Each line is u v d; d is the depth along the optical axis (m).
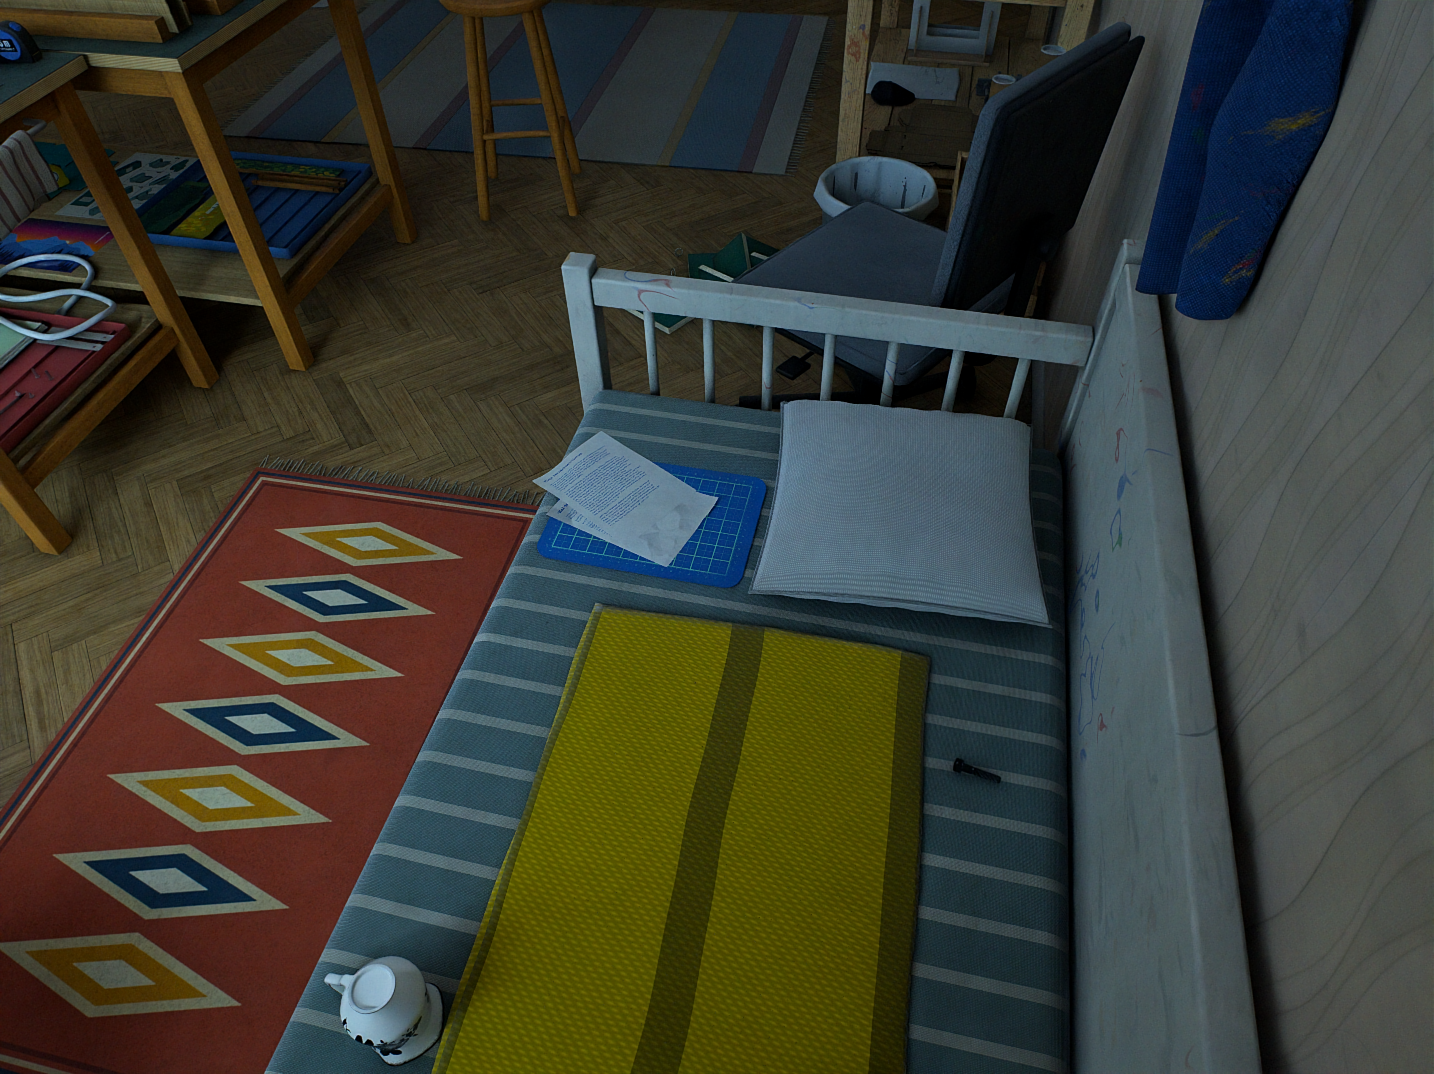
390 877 1.032
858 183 2.388
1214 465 0.950
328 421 2.197
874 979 0.946
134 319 2.139
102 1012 1.334
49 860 1.487
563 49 3.628
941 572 1.184
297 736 1.633
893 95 2.798
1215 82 0.854
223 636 1.778
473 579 1.864
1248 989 0.643
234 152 2.623
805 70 3.465
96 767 1.597
